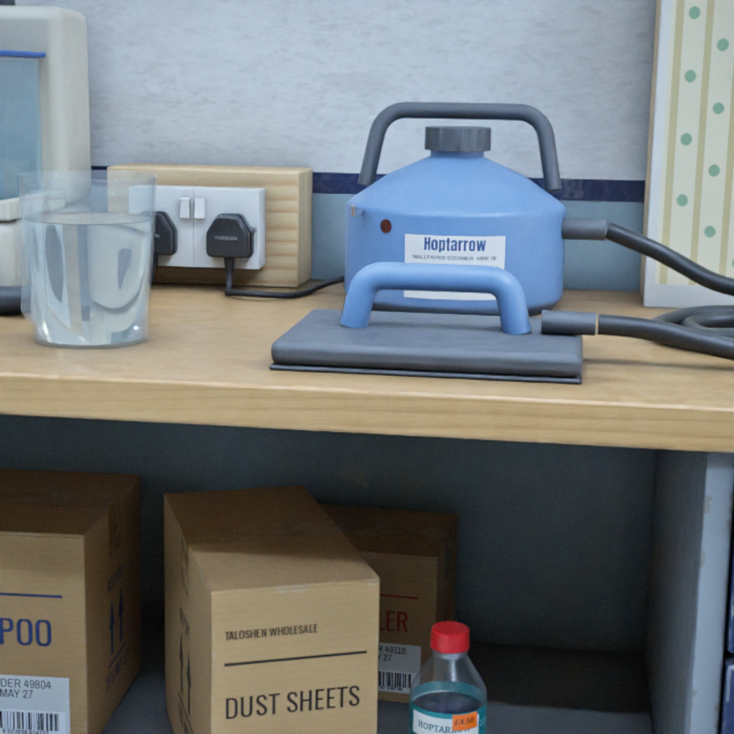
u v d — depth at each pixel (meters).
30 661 1.424
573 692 1.604
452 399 1.078
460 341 1.161
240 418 1.106
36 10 1.539
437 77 1.624
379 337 1.173
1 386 1.130
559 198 1.629
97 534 1.440
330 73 1.641
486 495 1.710
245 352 1.226
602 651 1.721
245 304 1.485
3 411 1.134
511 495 1.705
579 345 1.163
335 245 1.678
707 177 1.479
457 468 1.709
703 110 1.467
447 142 1.450
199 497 1.487
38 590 1.408
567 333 1.196
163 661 1.668
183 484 1.764
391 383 1.111
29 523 1.425
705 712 1.117
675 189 1.486
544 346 1.145
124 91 1.680
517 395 1.076
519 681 1.630
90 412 1.123
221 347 1.247
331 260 1.682
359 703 1.274
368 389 1.089
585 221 1.452
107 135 1.693
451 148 1.450
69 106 1.572
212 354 1.214
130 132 1.689
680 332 1.176
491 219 1.385
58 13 1.541
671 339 1.178
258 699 1.246
